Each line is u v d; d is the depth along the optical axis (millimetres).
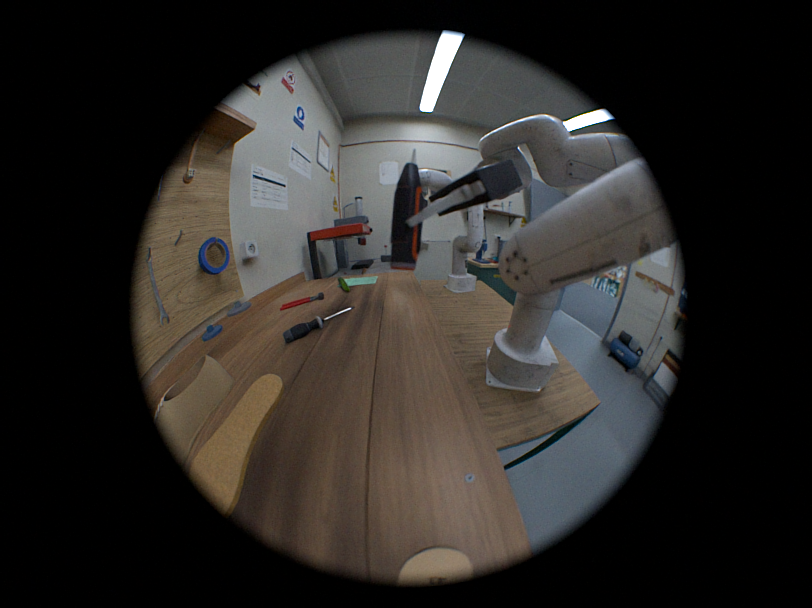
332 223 1299
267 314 436
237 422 100
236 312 266
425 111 928
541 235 109
